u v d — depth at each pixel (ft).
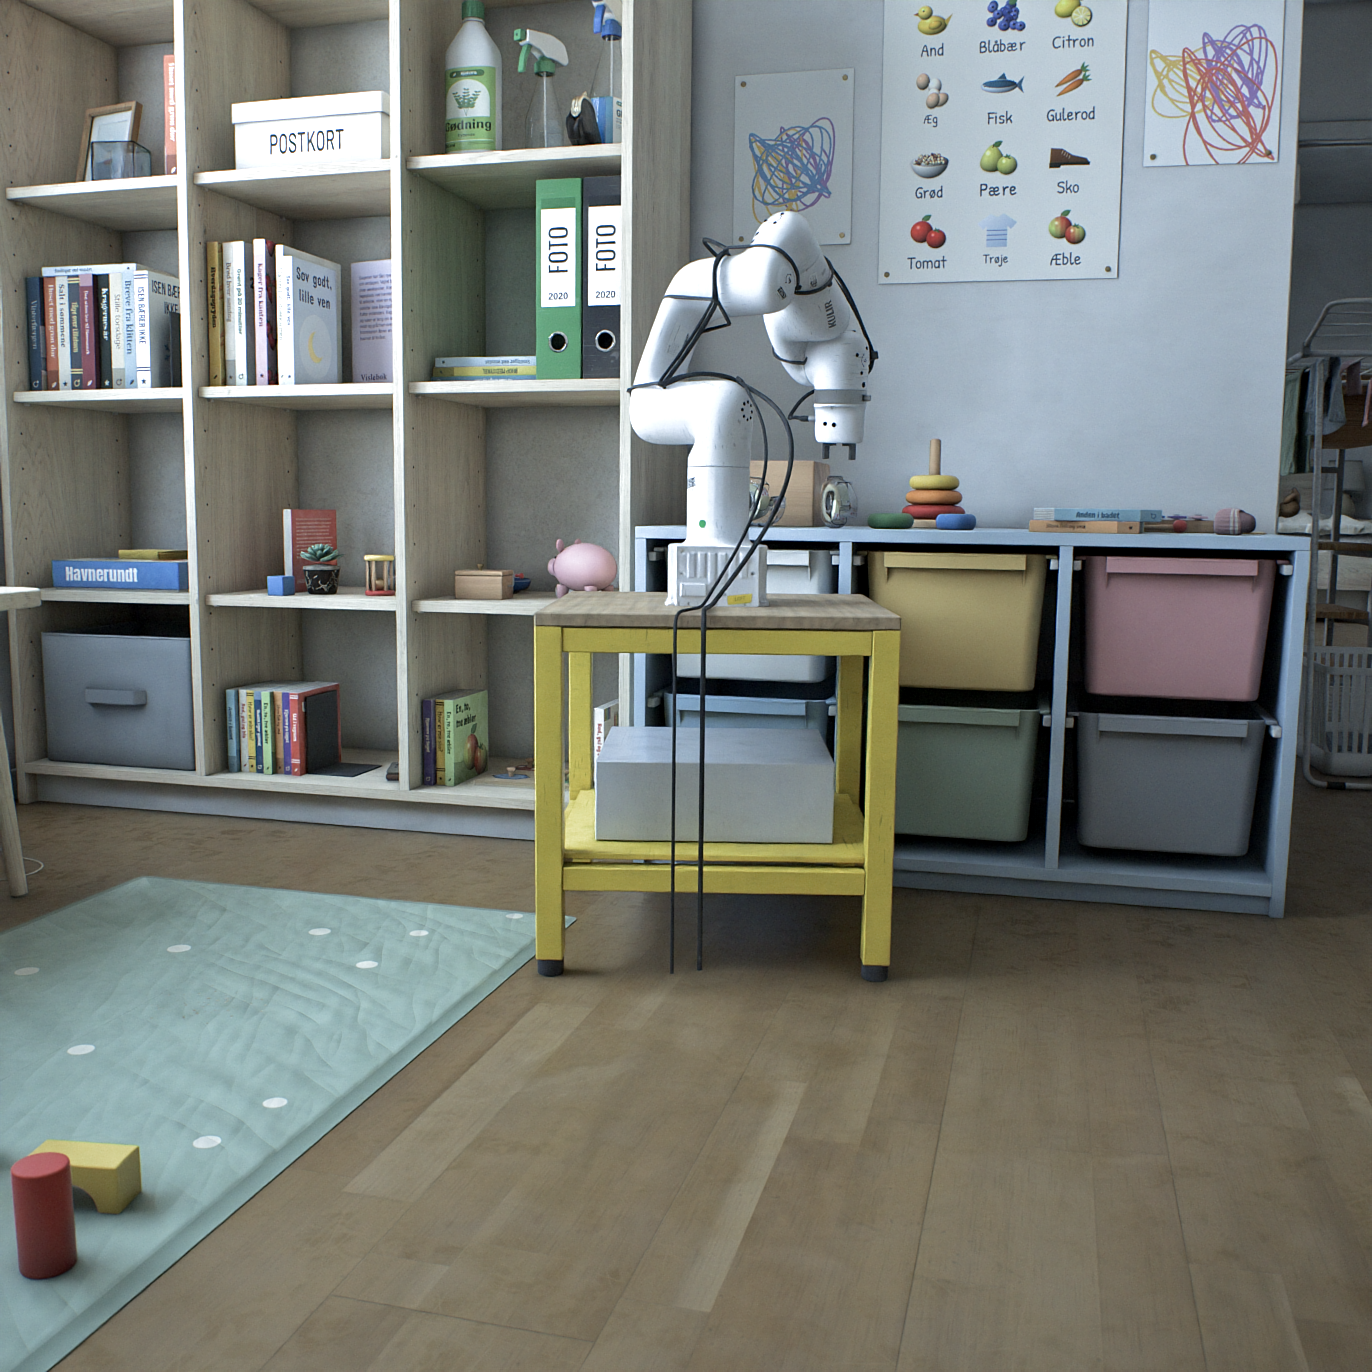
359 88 8.319
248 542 8.246
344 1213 3.520
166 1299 3.112
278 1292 3.153
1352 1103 4.222
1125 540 6.152
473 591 7.633
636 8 6.749
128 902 6.192
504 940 5.728
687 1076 4.416
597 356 7.142
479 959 5.482
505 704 8.592
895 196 7.652
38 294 8.022
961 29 7.443
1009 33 7.382
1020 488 7.691
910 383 7.774
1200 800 6.316
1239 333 7.288
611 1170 3.776
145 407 8.462
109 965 5.337
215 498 7.893
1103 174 7.353
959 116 7.507
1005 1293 3.183
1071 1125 4.074
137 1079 4.276
